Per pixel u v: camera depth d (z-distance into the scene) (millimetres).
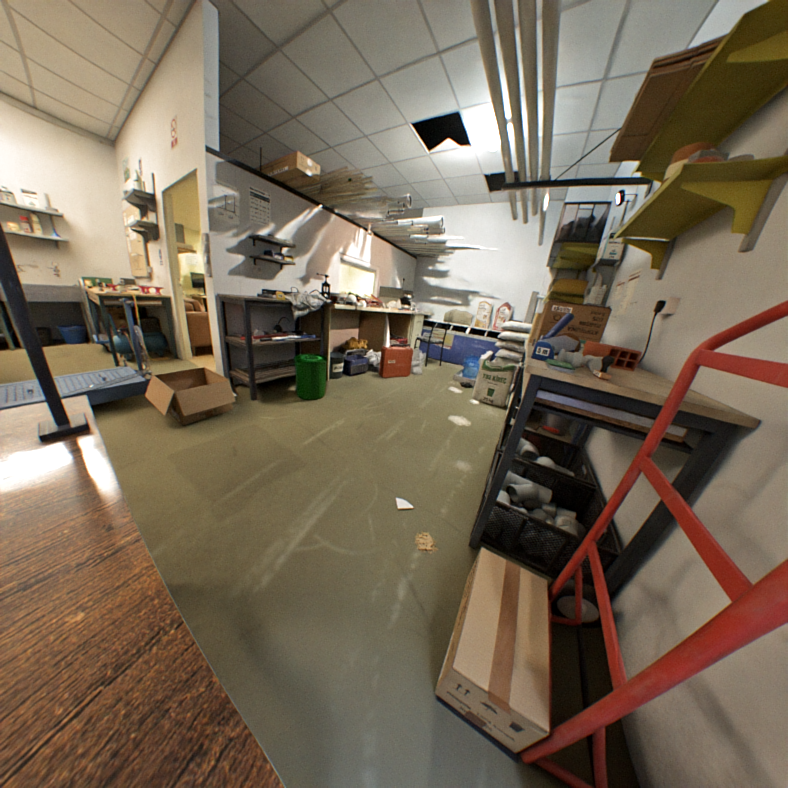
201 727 113
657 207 783
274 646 575
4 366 1849
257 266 2082
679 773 353
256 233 2021
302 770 382
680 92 606
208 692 127
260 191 1935
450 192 3641
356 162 3114
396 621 674
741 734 308
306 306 2192
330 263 2854
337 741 426
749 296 523
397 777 387
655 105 666
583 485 1037
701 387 627
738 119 637
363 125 2371
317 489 1155
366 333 3628
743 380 492
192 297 4167
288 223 2247
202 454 1264
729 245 624
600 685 535
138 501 915
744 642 190
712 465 515
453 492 1249
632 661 515
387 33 1395
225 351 2063
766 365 248
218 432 1481
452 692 478
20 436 302
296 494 1106
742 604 192
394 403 2306
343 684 522
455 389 2951
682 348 762
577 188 2713
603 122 1806
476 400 2667
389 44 1472
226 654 538
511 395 2415
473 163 2797
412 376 3273
